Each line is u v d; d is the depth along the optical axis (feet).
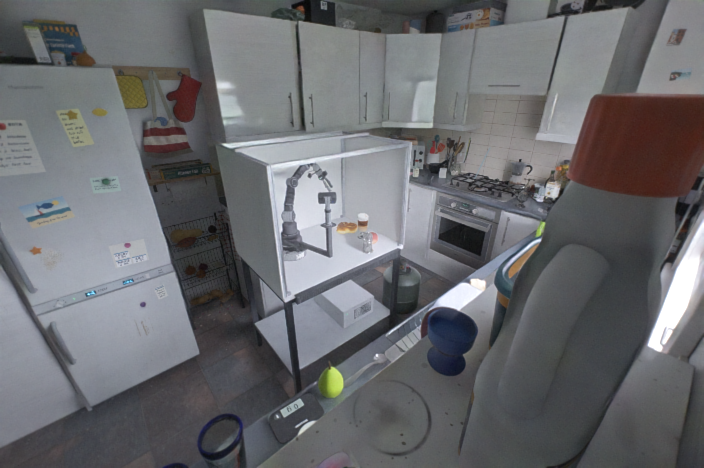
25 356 4.926
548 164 8.281
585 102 6.492
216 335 7.600
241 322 8.015
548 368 0.524
